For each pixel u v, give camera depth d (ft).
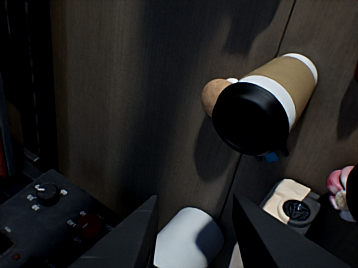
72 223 1.941
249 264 0.422
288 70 1.242
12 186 2.968
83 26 1.897
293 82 1.212
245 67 1.512
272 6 1.343
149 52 1.744
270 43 1.410
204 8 1.490
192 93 1.718
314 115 1.447
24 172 2.406
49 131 2.408
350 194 1.076
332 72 1.335
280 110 1.122
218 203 1.957
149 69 1.791
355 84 1.312
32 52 2.007
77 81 2.121
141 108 1.942
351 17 1.222
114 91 1.994
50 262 1.793
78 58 2.028
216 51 1.550
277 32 1.376
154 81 1.809
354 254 1.642
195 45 1.591
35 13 1.907
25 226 1.898
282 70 1.232
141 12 1.664
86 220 1.892
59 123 2.411
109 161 2.307
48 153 2.503
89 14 1.837
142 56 1.778
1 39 2.082
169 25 1.616
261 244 0.376
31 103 2.215
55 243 1.858
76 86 2.146
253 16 1.397
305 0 1.274
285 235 0.381
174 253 1.849
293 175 1.625
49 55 2.110
